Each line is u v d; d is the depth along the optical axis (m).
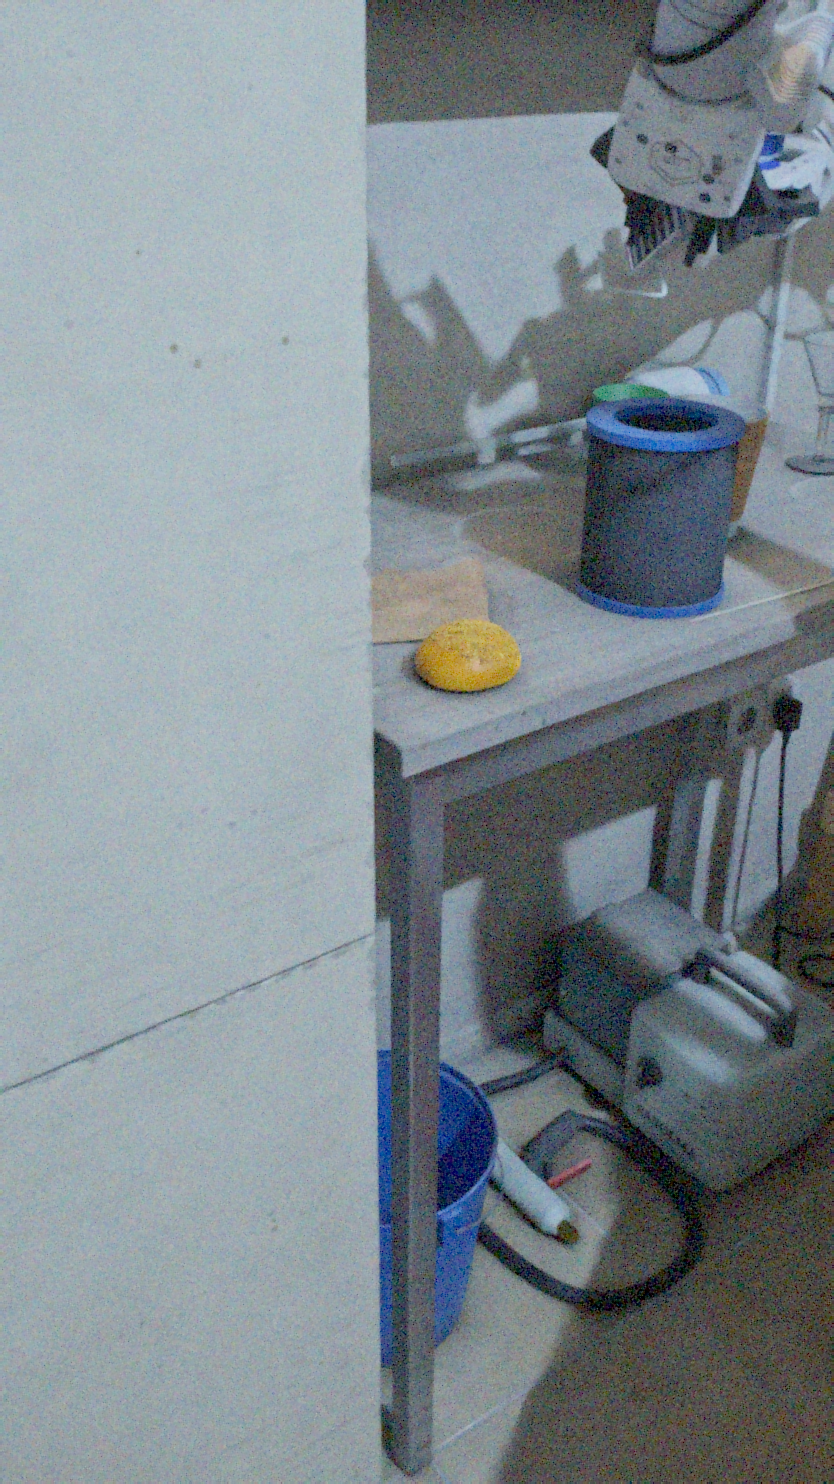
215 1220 0.950
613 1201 1.623
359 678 0.827
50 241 0.613
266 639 0.774
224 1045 0.885
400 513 1.269
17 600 0.673
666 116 0.902
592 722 1.030
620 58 1.317
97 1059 0.825
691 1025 1.597
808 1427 1.368
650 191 0.968
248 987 0.879
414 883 0.975
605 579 1.062
